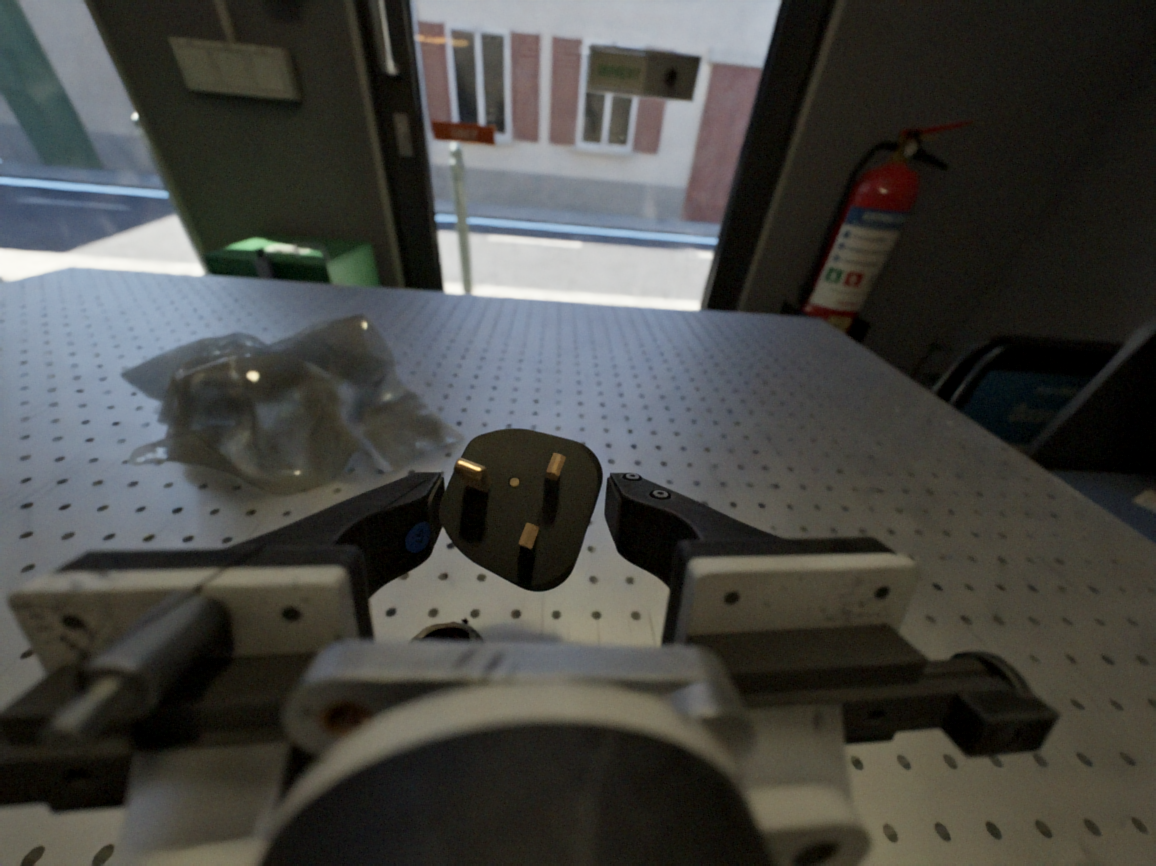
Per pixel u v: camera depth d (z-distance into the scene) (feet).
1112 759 0.680
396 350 1.705
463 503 0.424
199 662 0.196
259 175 3.241
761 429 1.431
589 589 0.861
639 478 0.442
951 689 0.224
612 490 0.431
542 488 0.439
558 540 0.425
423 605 0.802
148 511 0.933
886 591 0.236
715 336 2.140
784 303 3.925
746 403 1.576
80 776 0.180
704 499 1.116
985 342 2.578
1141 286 2.898
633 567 0.915
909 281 3.871
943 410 1.662
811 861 0.165
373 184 3.295
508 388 1.522
